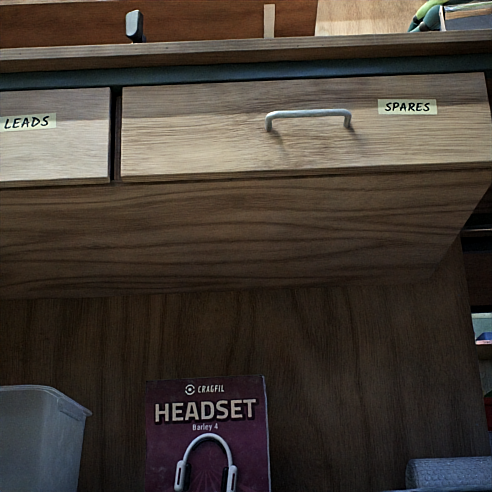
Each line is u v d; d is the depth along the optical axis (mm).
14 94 1030
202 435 1251
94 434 1469
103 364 1515
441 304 1549
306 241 1225
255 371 1507
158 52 1014
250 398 1267
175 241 1202
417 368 1505
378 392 1490
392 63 1036
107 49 1017
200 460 1238
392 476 1437
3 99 1027
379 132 1004
